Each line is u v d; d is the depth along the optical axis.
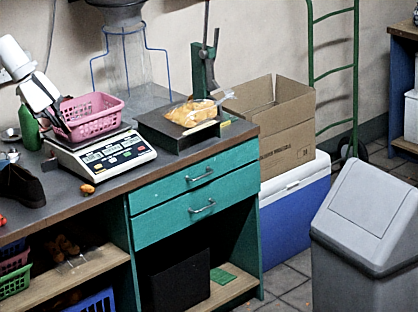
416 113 4.781
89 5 3.691
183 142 3.430
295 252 4.183
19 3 3.487
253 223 3.741
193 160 3.345
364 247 2.971
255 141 3.541
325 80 4.755
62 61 3.690
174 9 3.975
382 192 3.002
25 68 2.743
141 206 3.266
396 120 4.886
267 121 3.832
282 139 3.934
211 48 3.439
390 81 4.766
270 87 4.170
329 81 4.777
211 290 3.805
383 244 2.924
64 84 3.730
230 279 3.860
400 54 4.732
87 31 3.723
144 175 3.219
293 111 3.908
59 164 3.341
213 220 3.967
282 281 4.014
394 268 2.949
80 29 3.699
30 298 3.131
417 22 4.529
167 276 3.550
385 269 2.934
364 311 3.048
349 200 3.085
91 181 3.163
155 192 3.288
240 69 4.339
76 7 3.655
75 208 3.064
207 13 3.340
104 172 3.164
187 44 4.083
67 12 3.635
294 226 4.117
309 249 4.226
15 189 3.097
